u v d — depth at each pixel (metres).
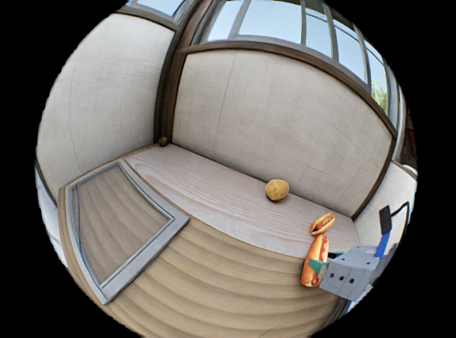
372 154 0.181
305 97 0.276
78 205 0.082
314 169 0.354
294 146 0.362
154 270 0.101
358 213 0.265
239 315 0.055
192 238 0.186
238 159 0.476
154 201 0.222
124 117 0.341
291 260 0.160
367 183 0.223
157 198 0.234
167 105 0.503
